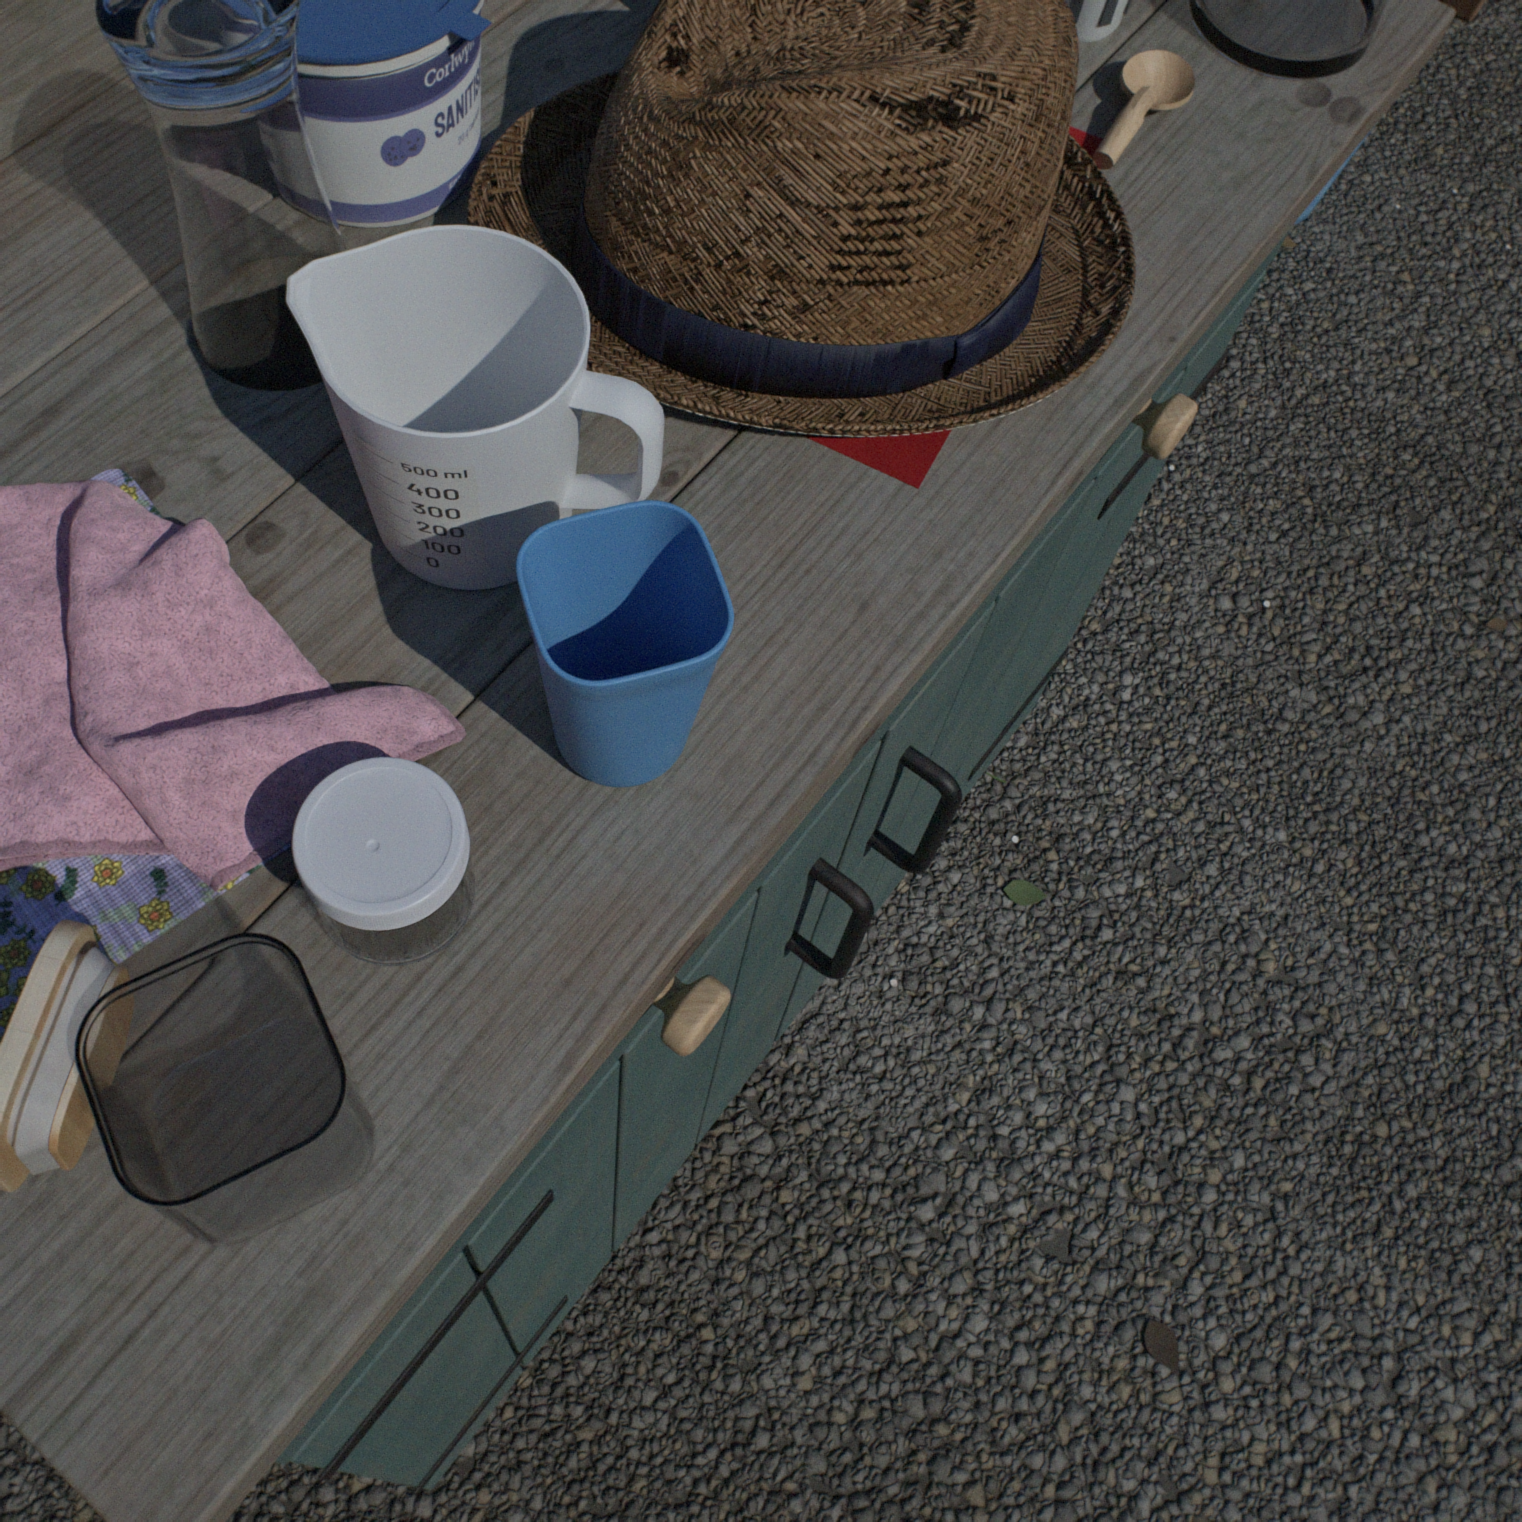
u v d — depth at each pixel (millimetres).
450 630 587
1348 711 1595
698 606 514
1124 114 723
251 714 557
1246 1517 1231
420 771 499
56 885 528
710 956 728
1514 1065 1423
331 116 622
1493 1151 1383
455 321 578
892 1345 1278
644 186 598
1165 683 1599
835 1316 1287
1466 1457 1261
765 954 891
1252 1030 1425
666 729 515
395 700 554
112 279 661
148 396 632
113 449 619
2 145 684
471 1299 728
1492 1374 1293
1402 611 1659
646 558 521
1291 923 1478
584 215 650
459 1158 494
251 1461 450
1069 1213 1337
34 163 691
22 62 667
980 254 594
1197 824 1524
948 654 789
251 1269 474
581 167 702
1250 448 1755
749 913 749
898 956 1441
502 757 563
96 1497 443
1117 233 698
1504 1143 1387
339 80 604
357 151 639
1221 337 957
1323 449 1760
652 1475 1222
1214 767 1555
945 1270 1309
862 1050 1396
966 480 635
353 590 593
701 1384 1256
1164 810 1529
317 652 579
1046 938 1457
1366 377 1816
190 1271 473
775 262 591
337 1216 483
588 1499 1212
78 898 526
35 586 572
